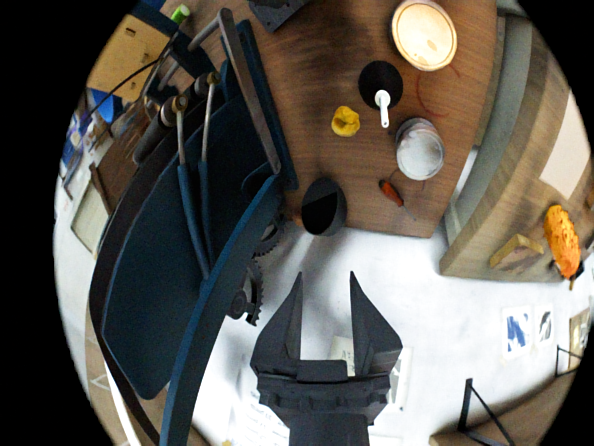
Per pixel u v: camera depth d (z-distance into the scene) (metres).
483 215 0.200
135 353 0.067
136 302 0.083
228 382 0.340
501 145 0.158
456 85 0.143
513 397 0.135
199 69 0.143
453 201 0.382
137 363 0.066
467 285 0.357
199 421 0.263
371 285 0.423
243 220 0.166
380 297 0.403
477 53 0.087
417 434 0.215
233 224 0.236
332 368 0.079
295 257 0.503
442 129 0.206
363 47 0.154
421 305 0.370
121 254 0.069
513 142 0.104
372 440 0.232
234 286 0.150
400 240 0.468
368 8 0.107
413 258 0.434
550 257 0.145
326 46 0.163
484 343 0.267
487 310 0.304
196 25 0.105
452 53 0.091
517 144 0.097
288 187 0.392
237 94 0.192
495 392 0.182
